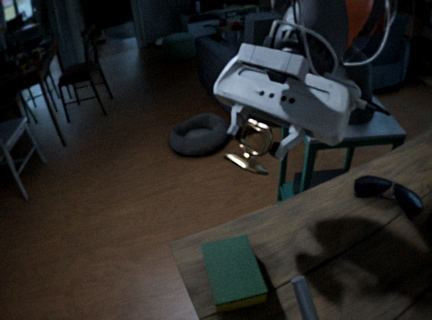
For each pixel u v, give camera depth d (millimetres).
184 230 1508
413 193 436
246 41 1791
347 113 331
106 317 1103
